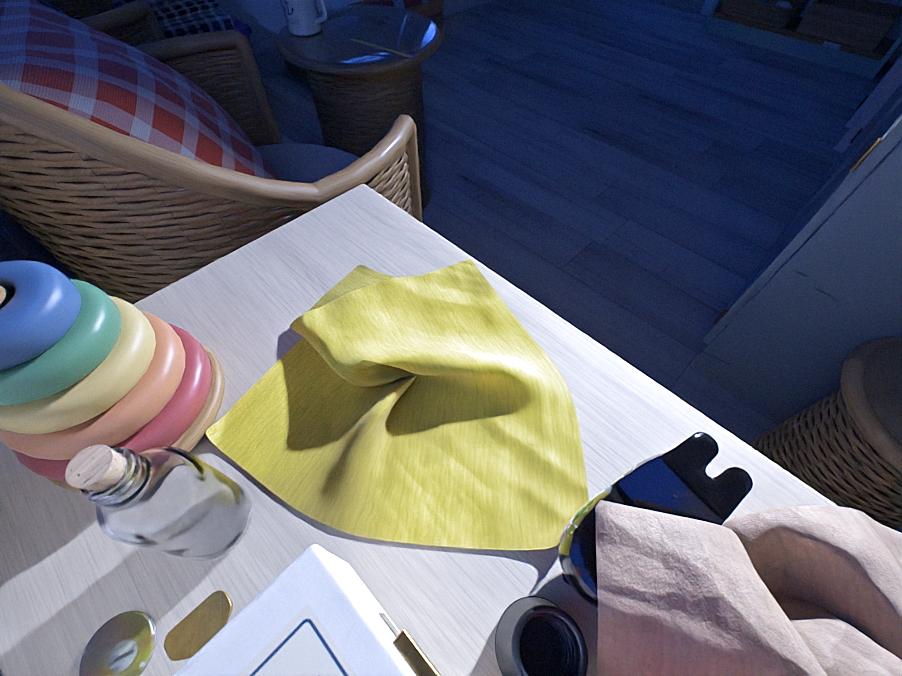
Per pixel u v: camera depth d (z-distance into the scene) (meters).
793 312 0.781
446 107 1.824
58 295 0.179
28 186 0.376
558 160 1.582
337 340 0.276
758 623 0.150
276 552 0.217
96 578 0.209
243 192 0.401
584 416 0.265
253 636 0.143
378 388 0.273
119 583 0.208
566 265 1.244
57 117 0.318
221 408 0.265
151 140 0.460
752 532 0.200
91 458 0.145
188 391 0.237
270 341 0.297
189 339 0.259
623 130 1.722
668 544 0.169
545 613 0.175
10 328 0.165
